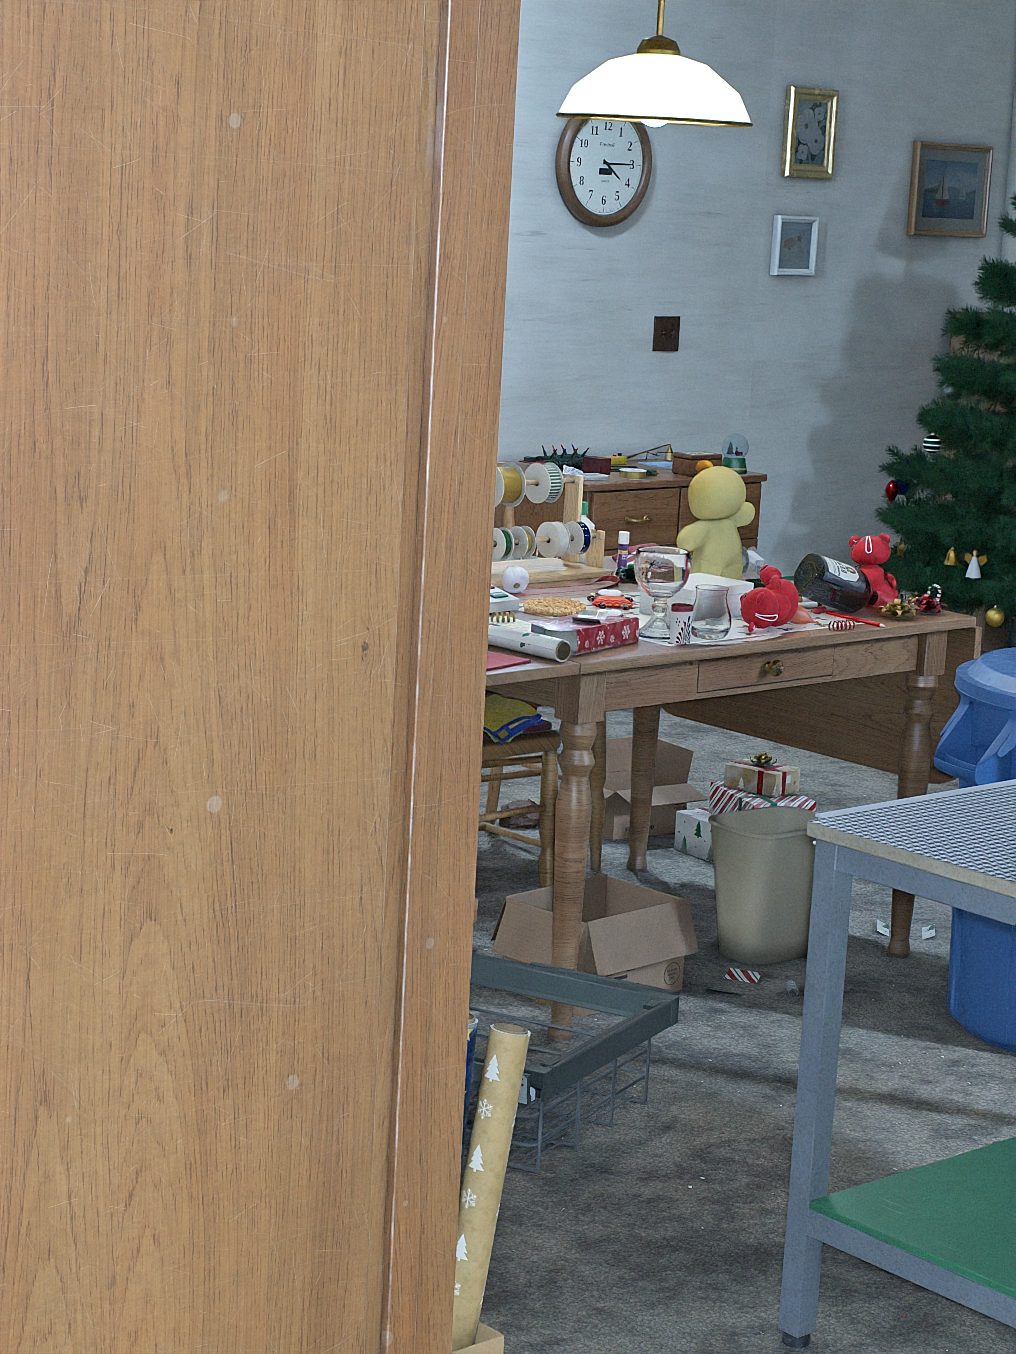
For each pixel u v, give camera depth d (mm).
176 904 1985
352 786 2069
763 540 9264
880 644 5596
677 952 5425
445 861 2200
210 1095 2036
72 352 1846
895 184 9399
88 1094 1966
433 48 2042
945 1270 3615
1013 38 9693
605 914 5644
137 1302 2028
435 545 2118
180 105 1864
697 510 5718
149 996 1984
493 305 2128
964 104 9574
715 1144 4643
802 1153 3802
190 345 1905
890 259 9451
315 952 2075
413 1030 2194
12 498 1838
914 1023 5373
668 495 8261
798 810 5868
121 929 1958
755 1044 5192
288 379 1963
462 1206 2848
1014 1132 4779
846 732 6002
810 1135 3787
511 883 6256
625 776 6918
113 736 1924
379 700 2070
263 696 2000
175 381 1903
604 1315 3926
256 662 1991
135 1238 2016
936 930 6046
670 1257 4152
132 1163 2002
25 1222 1951
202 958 2009
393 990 2187
